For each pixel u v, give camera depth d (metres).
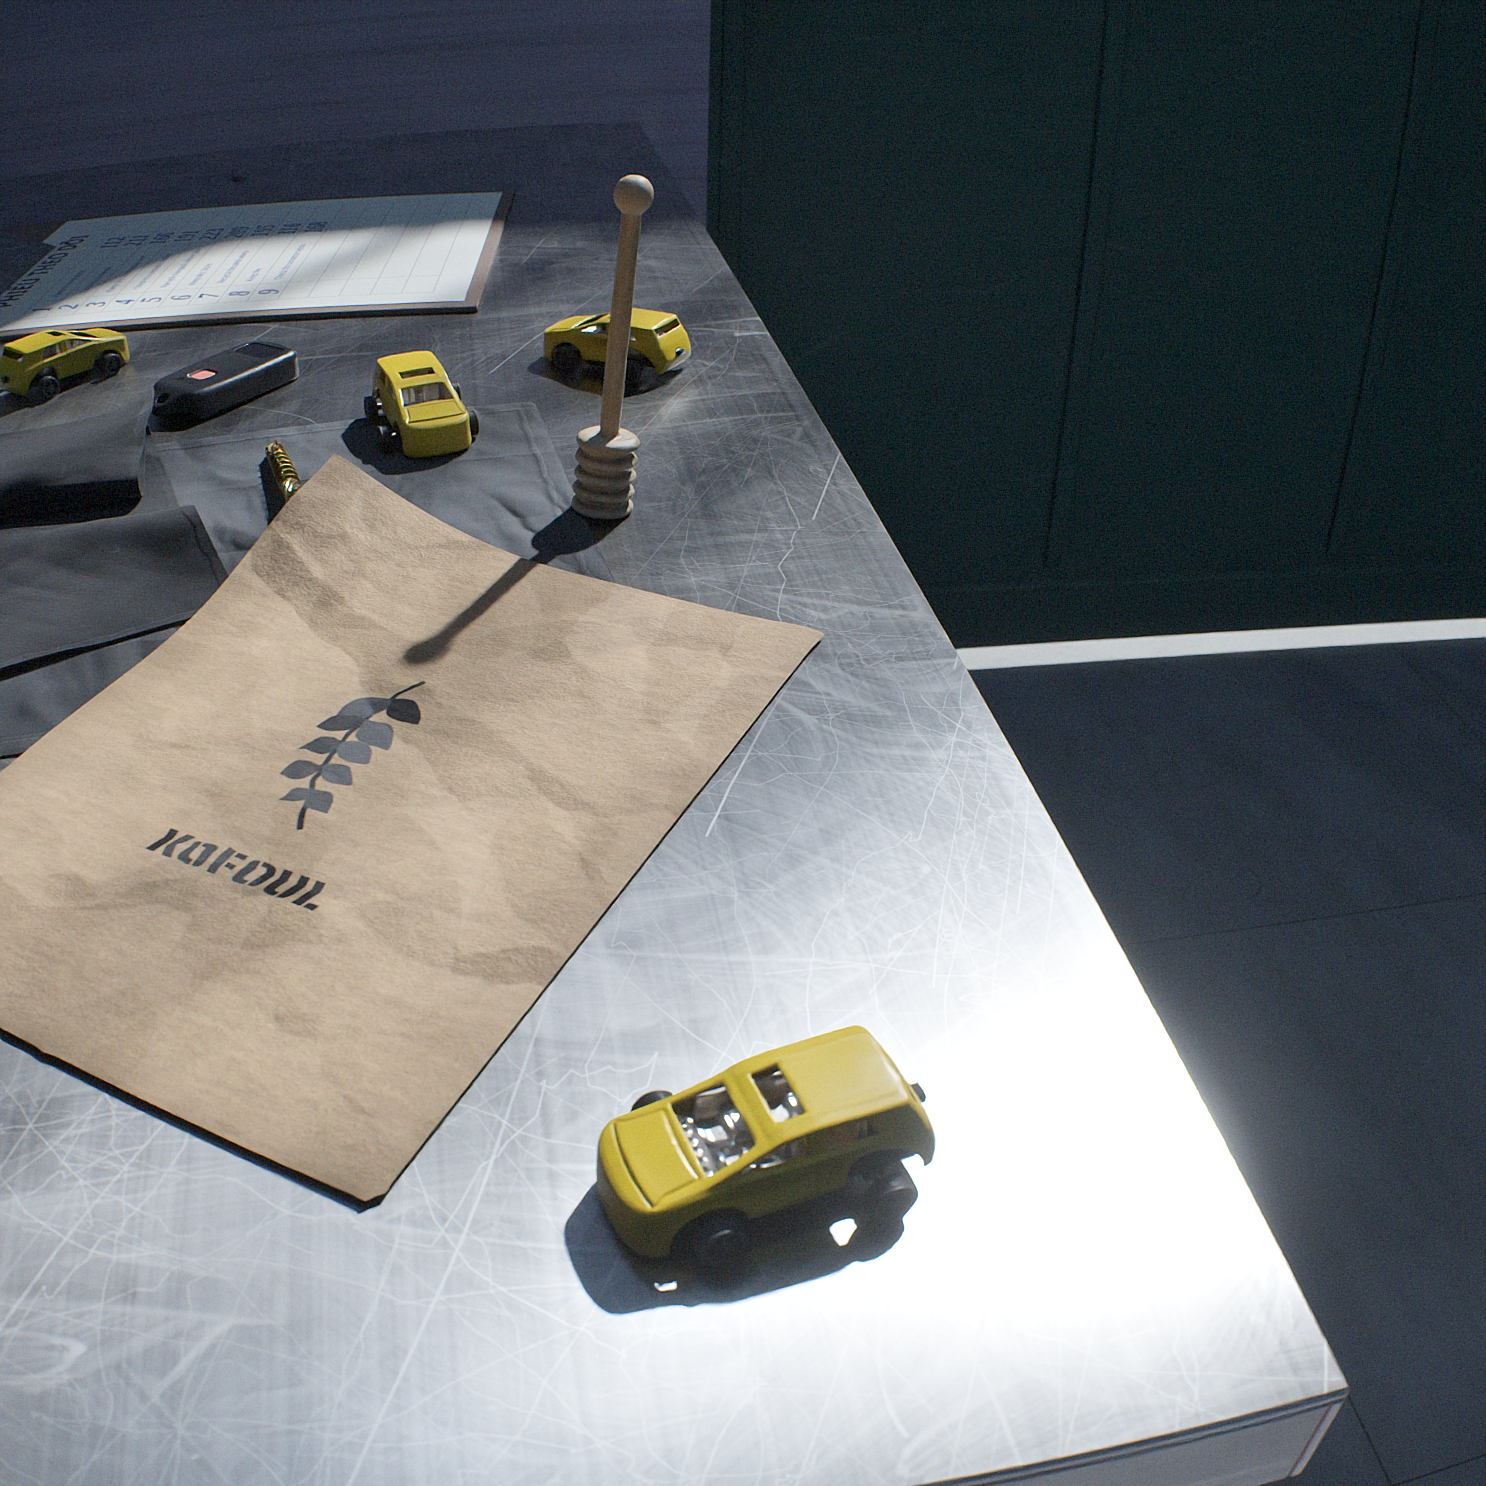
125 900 0.335
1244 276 1.624
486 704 0.404
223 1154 0.277
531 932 0.330
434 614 0.442
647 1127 0.269
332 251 0.753
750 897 0.345
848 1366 0.244
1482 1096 1.254
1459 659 1.891
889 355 1.614
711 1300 0.255
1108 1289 0.257
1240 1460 0.243
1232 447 1.748
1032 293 1.599
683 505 0.510
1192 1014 1.347
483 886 0.344
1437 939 1.432
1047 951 0.332
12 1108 0.282
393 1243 0.263
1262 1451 0.243
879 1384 0.241
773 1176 0.260
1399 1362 1.029
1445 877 1.513
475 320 0.667
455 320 0.667
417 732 0.393
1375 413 1.752
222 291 0.701
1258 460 1.764
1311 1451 0.248
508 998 0.313
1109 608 1.830
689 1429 0.234
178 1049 0.297
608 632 0.436
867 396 1.637
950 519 1.741
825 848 0.360
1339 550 1.851
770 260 1.532
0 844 0.350
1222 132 1.521
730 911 0.341
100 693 0.404
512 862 0.351
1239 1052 1.307
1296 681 1.829
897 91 1.449
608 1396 0.238
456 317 0.670
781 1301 0.255
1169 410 1.707
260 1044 0.300
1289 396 1.721
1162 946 1.424
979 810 0.374
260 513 0.500
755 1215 0.264
